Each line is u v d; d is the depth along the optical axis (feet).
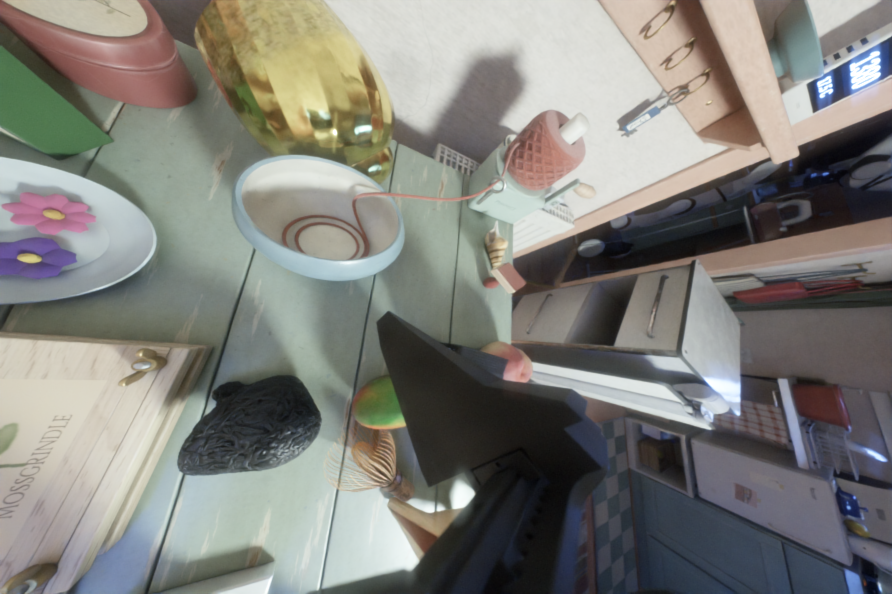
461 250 1.094
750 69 0.705
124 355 0.466
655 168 1.506
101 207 0.544
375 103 0.552
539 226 1.936
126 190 0.587
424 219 1.019
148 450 0.505
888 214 4.094
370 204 0.755
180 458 0.417
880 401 3.989
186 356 0.510
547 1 0.790
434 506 0.840
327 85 0.478
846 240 2.471
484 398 0.207
